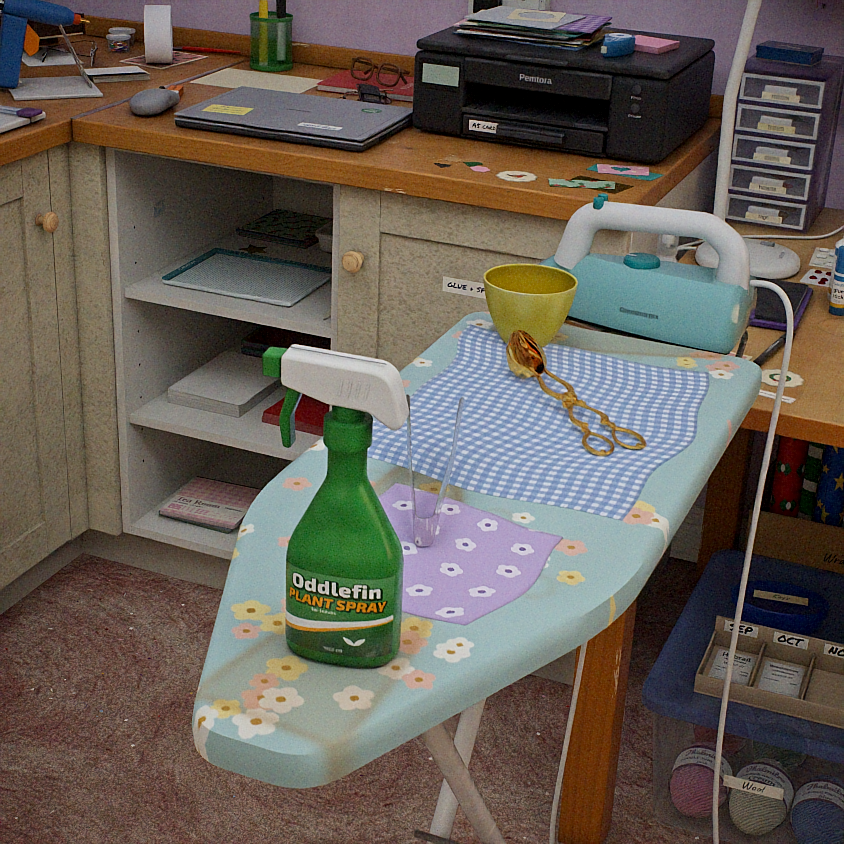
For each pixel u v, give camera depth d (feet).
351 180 7.558
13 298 8.165
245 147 7.731
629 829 7.432
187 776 7.664
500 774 7.783
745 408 5.073
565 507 4.256
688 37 8.304
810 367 6.437
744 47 7.250
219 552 9.014
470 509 4.219
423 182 7.404
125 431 8.957
